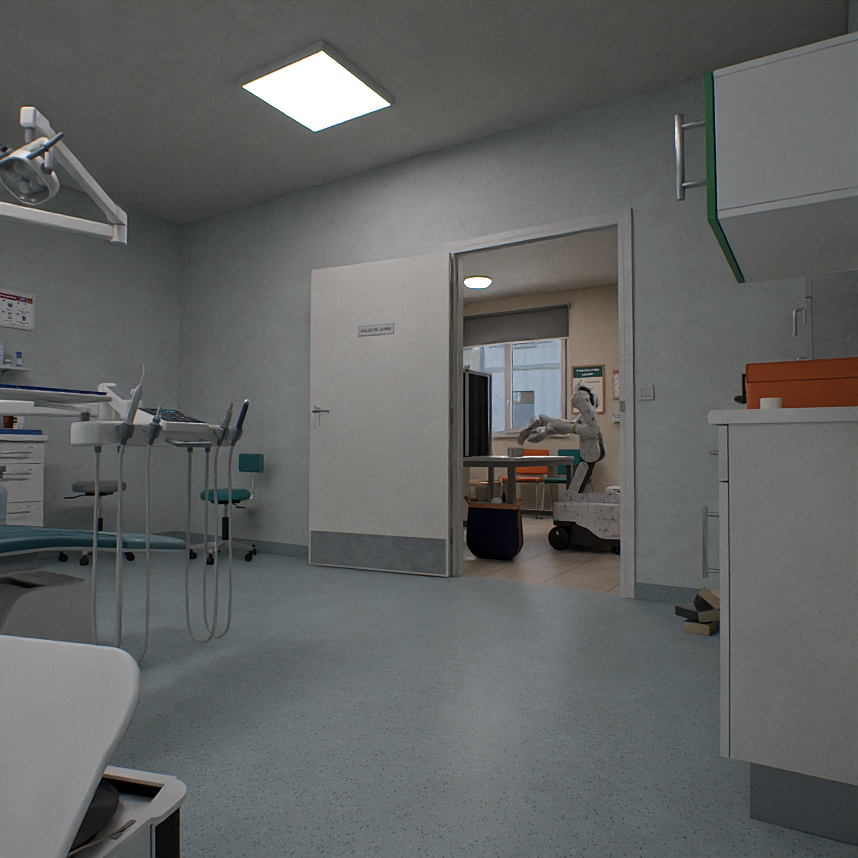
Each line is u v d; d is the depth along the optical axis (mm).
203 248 5307
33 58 3088
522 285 7473
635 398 3378
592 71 3218
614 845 1238
